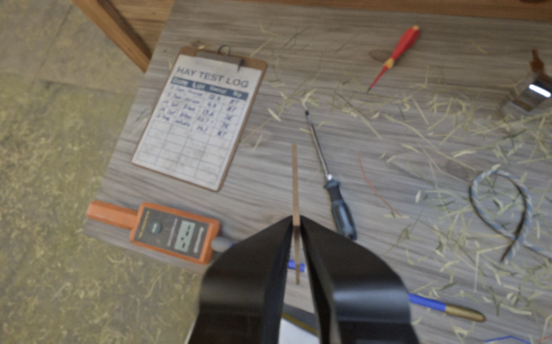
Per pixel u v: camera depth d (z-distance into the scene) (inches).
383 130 18.25
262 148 19.50
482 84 17.81
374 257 3.04
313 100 19.73
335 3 21.11
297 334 20.21
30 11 81.18
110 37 34.95
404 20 20.16
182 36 23.68
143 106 22.43
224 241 17.21
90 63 71.00
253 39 22.21
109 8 30.01
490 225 15.44
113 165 21.43
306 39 21.28
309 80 20.27
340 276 2.64
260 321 2.54
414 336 2.28
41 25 78.57
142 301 51.88
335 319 2.51
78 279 55.48
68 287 55.41
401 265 15.93
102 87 68.05
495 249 15.26
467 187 16.39
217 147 19.95
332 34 20.97
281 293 4.04
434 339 14.70
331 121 19.06
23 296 56.71
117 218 18.52
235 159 19.66
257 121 20.15
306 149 18.88
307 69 20.55
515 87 16.81
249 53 21.91
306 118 19.50
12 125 70.19
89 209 19.04
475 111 17.49
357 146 18.28
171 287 51.58
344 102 19.29
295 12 22.16
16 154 67.29
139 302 51.94
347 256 3.12
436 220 16.22
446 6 18.95
